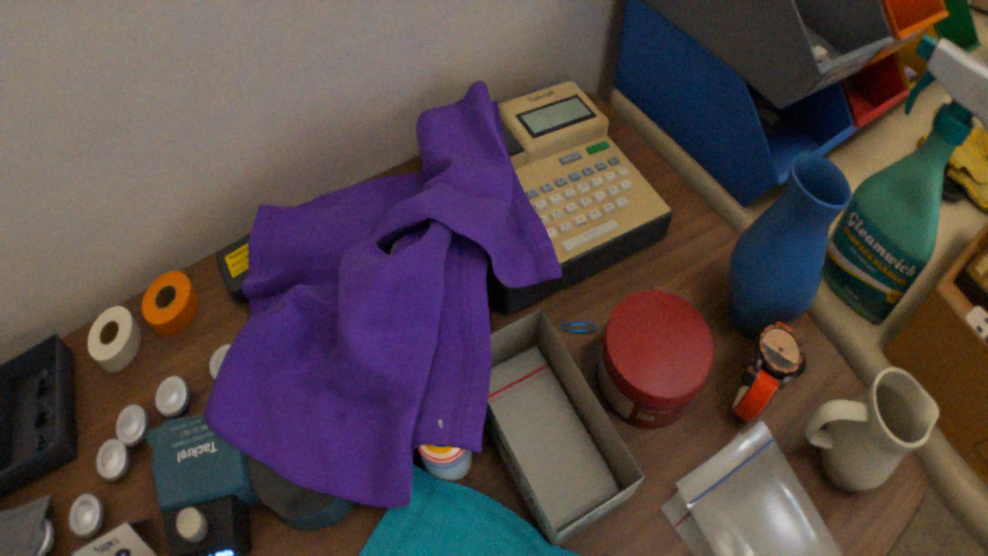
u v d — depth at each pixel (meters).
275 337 0.405
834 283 0.502
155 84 0.411
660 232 0.531
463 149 0.533
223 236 0.562
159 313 0.474
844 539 0.360
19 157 0.360
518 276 0.468
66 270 0.456
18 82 0.326
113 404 0.437
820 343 0.473
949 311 0.372
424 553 0.374
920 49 0.334
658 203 0.524
